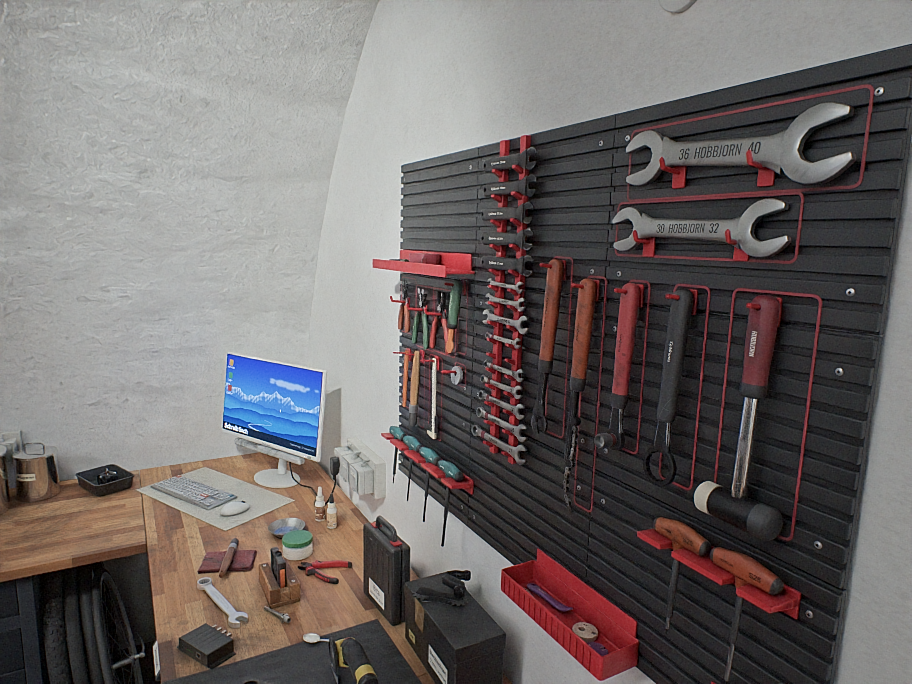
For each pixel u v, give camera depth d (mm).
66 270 2119
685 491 889
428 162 1543
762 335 733
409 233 1668
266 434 2387
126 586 2627
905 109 615
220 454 2731
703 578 870
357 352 2181
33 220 1985
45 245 2049
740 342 804
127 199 2056
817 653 738
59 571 2005
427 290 1576
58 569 1813
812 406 725
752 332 743
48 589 1936
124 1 1617
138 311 2315
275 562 1656
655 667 971
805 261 714
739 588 750
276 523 2030
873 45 663
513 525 1313
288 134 2126
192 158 2044
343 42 1924
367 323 2072
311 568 1769
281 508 2194
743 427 759
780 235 739
